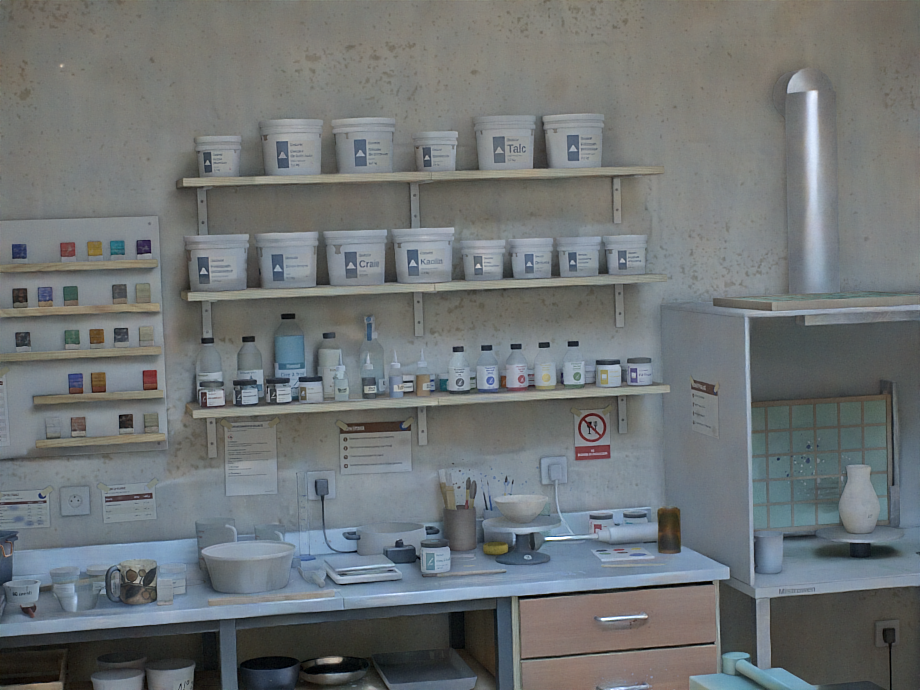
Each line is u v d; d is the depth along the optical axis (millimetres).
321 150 5230
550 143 5224
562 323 5419
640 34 5426
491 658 5035
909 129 5636
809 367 5589
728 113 5500
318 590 4753
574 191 5406
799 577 4971
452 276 5337
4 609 4639
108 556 5142
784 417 5492
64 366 5085
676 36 5451
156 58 5111
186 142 5141
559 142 5198
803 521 5525
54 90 5054
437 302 5333
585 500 5467
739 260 5534
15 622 4477
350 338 5279
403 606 4722
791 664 5649
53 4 5042
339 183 5155
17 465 5087
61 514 5113
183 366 5178
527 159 5173
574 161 5192
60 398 5040
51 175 5065
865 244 5625
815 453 5518
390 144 5097
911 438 5680
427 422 5347
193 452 5197
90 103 5077
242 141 5177
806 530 5525
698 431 5207
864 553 5218
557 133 5198
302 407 5015
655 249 5475
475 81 5319
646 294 5475
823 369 5600
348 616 4691
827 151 5381
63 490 5109
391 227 5288
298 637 5297
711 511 5141
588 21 5385
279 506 5261
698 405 5197
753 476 5480
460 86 5310
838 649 5682
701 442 5194
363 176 5017
